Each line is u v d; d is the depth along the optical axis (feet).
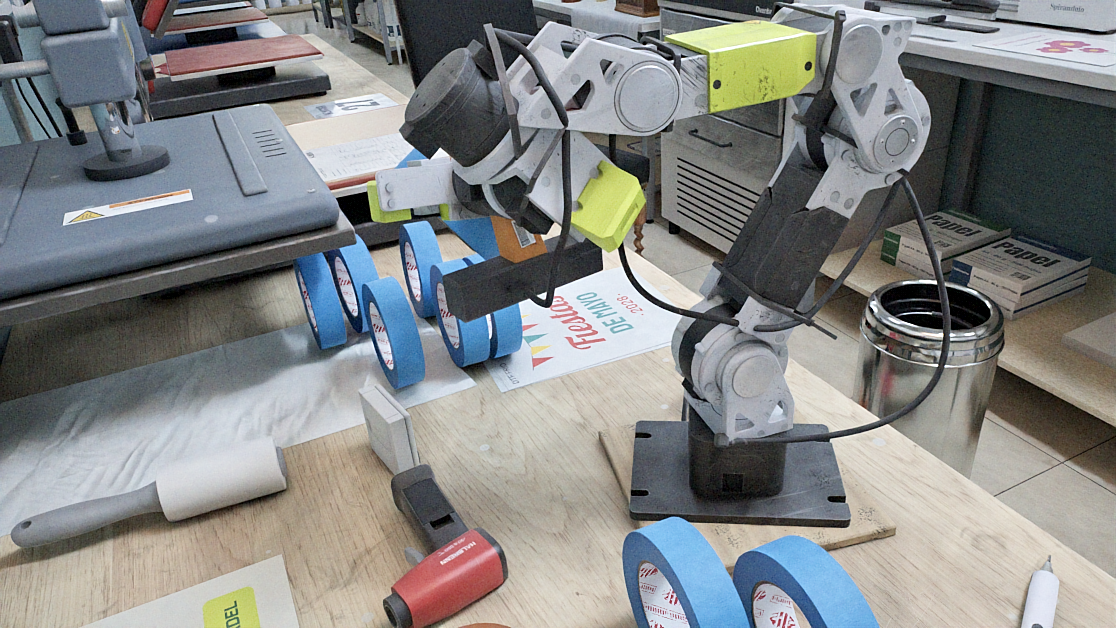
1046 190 8.068
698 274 9.410
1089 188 7.667
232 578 2.146
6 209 2.653
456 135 1.544
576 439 2.580
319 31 27.910
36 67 2.757
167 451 2.663
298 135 4.507
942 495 2.248
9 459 2.681
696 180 9.541
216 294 3.708
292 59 6.883
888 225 8.968
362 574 2.132
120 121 2.913
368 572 2.136
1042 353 6.445
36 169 3.104
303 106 6.885
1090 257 7.116
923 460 2.382
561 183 1.616
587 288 3.502
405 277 3.477
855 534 2.094
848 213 1.924
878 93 1.755
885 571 2.025
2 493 2.525
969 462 5.209
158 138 3.396
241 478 2.331
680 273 9.465
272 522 2.332
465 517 2.297
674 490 2.244
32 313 2.348
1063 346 6.514
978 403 4.937
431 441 2.621
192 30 10.353
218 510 2.393
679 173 9.840
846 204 1.912
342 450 2.610
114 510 2.271
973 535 2.111
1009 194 8.455
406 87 19.211
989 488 5.971
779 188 1.992
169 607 2.072
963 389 4.823
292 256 2.622
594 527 2.228
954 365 4.726
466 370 2.989
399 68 21.282
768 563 1.611
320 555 2.203
